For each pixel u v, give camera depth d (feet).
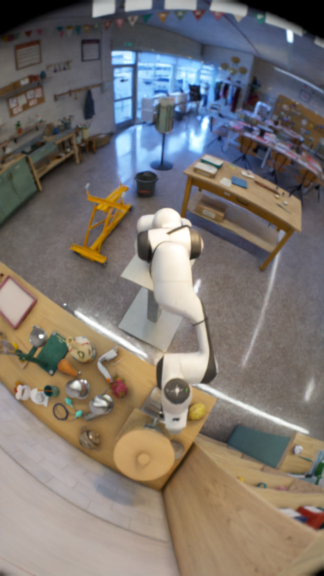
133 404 3.058
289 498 1.070
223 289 7.385
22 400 2.882
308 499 1.008
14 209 8.546
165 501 2.076
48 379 3.096
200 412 2.841
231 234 8.524
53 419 2.827
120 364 3.304
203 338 1.886
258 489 1.174
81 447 2.682
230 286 7.455
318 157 17.684
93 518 1.130
